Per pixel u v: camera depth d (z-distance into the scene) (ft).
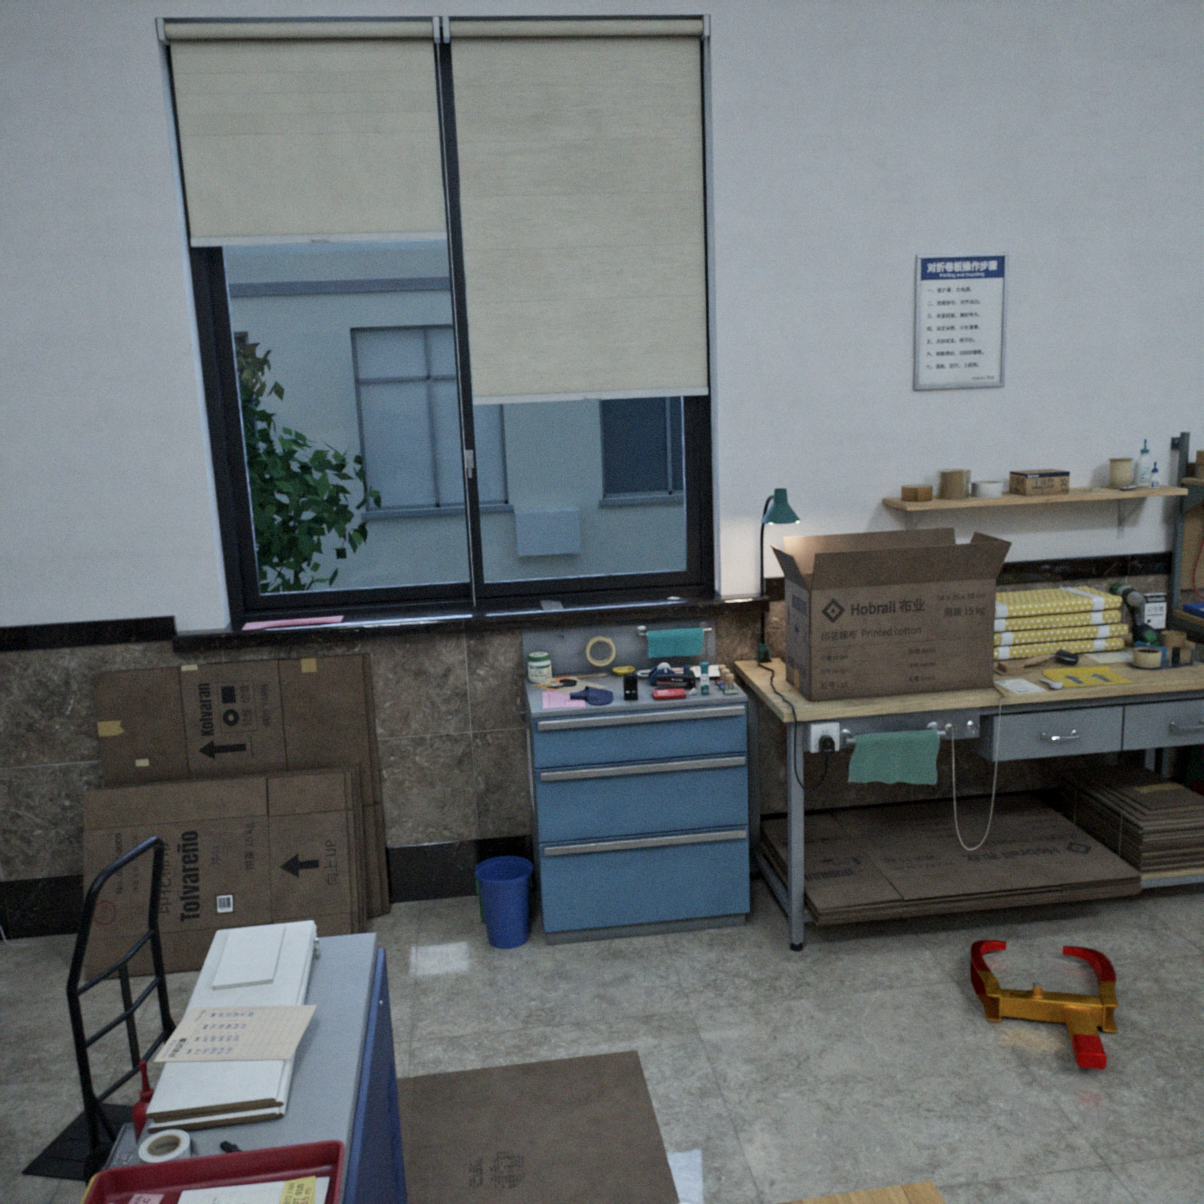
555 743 11.425
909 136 12.132
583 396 12.333
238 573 12.514
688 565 13.166
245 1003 6.090
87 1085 8.353
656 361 12.383
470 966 11.616
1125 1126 8.816
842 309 12.418
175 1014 10.956
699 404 12.777
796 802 11.301
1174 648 12.059
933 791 13.677
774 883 12.291
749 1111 9.180
